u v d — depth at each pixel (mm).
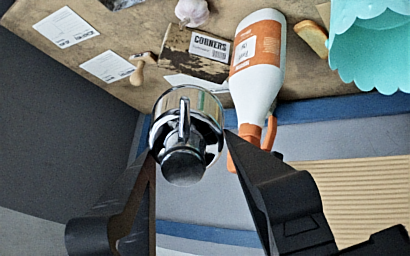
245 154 140
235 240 708
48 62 817
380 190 385
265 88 443
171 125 155
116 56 701
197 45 561
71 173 864
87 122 930
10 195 686
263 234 134
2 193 666
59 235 798
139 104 955
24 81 748
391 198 371
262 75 442
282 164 125
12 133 710
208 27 565
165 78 771
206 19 500
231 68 502
